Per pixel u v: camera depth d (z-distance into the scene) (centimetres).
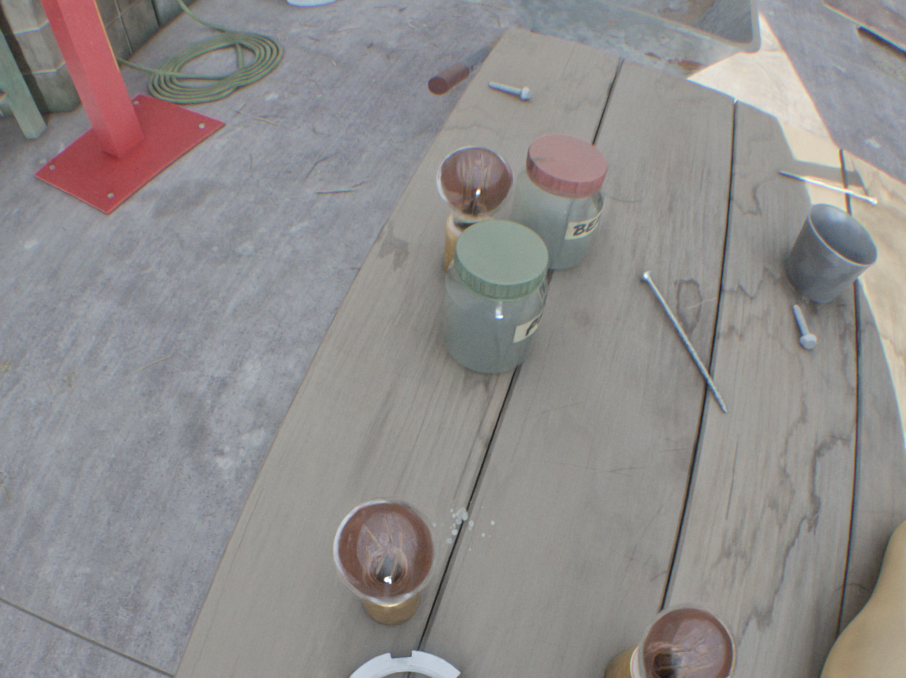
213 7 182.5
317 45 172.1
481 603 48.5
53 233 151.2
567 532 49.9
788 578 49.4
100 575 128.8
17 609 126.8
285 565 48.9
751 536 50.1
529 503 50.3
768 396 53.2
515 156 59.3
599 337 54.0
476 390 52.4
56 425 136.6
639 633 48.2
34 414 137.4
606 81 63.8
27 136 162.2
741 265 56.8
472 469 50.8
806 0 208.4
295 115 161.4
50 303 145.0
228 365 140.0
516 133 60.3
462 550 49.4
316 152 156.9
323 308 143.6
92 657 125.0
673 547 49.9
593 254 56.2
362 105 162.5
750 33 98.1
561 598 48.7
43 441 135.7
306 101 163.2
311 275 145.9
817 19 201.8
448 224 49.5
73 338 142.2
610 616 48.5
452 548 50.0
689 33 96.8
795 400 53.3
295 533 49.5
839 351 54.9
